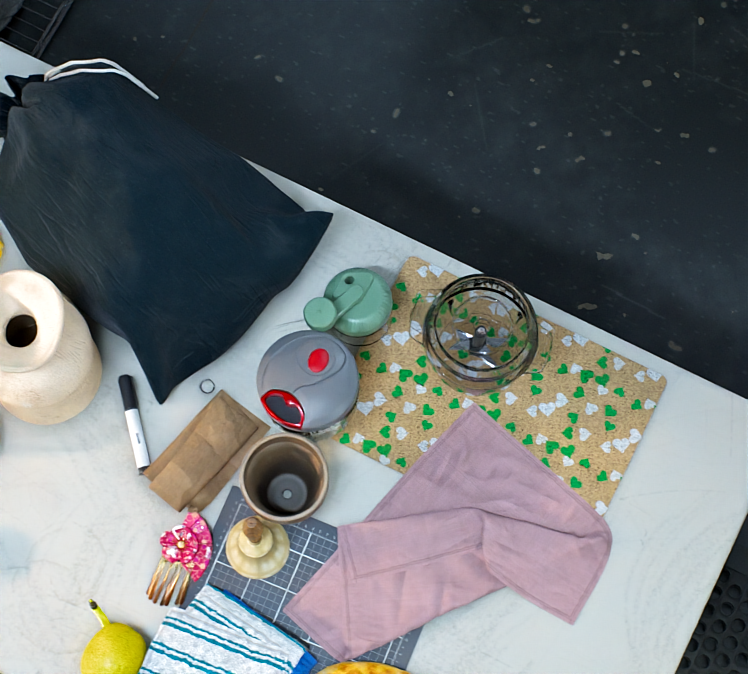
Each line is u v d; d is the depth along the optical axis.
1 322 2.373
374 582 2.487
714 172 3.441
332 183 3.434
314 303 2.450
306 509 2.441
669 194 3.429
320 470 2.452
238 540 2.452
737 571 3.227
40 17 3.525
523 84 3.489
